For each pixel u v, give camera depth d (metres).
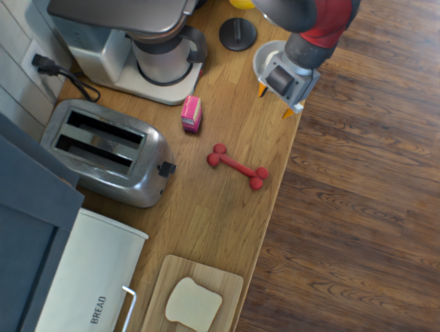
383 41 2.287
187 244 1.195
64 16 0.950
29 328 0.686
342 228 2.102
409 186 2.133
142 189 1.055
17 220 0.570
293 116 1.258
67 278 1.023
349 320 2.018
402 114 2.206
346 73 2.256
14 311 0.637
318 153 2.177
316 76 0.989
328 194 2.136
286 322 2.024
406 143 2.176
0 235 0.538
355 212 2.116
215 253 1.189
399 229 2.094
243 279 1.173
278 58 0.983
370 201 2.124
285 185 2.150
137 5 0.948
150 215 1.213
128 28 0.939
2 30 0.942
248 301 2.048
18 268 0.611
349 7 0.848
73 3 0.954
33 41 1.062
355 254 2.077
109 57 1.133
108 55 1.123
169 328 1.136
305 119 2.213
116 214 1.216
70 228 0.734
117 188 1.044
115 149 1.052
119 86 1.249
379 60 2.267
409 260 2.064
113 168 1.117
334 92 2.237
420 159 2.158
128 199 1.120
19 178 0.526
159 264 1.187
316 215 2.118
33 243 0.635
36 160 0.601
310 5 0.775
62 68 1.086
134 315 1.162
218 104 1.271
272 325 2.023
